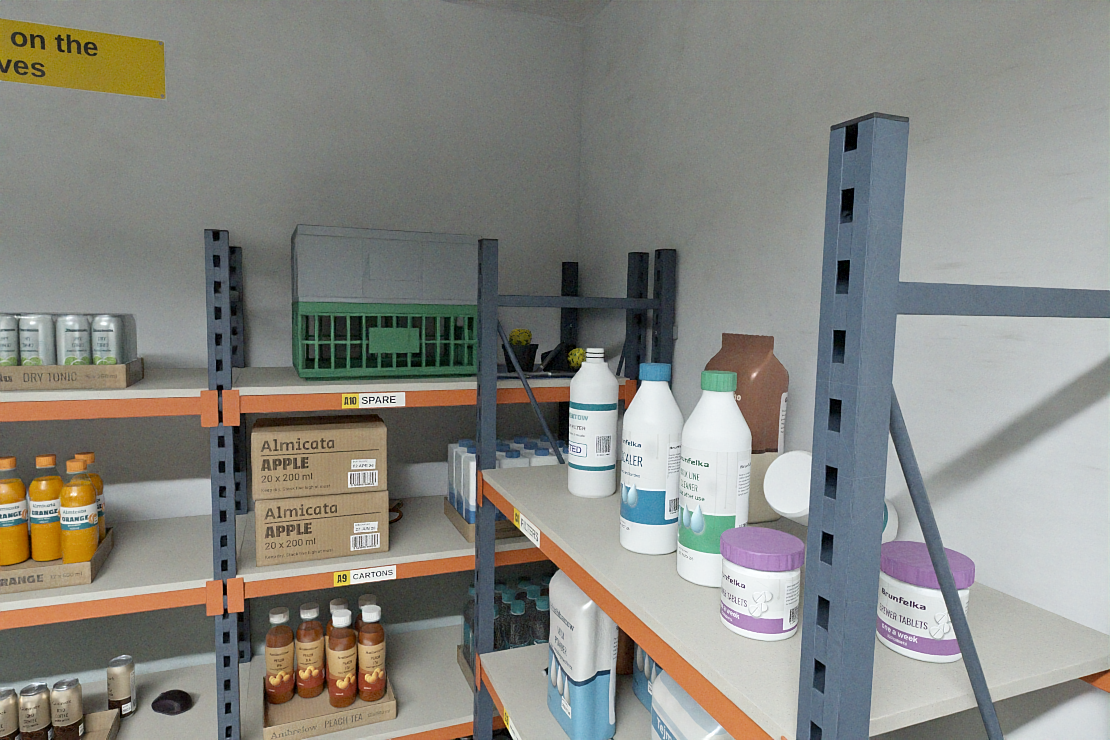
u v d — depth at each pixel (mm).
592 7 1855
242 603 1345
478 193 1915
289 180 1734
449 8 1839
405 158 1834
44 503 1366
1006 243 830
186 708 1539
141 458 1670
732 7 1327
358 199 1799
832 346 488
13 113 1514
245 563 1402
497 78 1905
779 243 1211
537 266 2000
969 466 880
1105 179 729
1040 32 789
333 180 1772
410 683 1676
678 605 766
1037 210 795
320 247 1402
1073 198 759
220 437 1332
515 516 1186
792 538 720
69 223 1571
